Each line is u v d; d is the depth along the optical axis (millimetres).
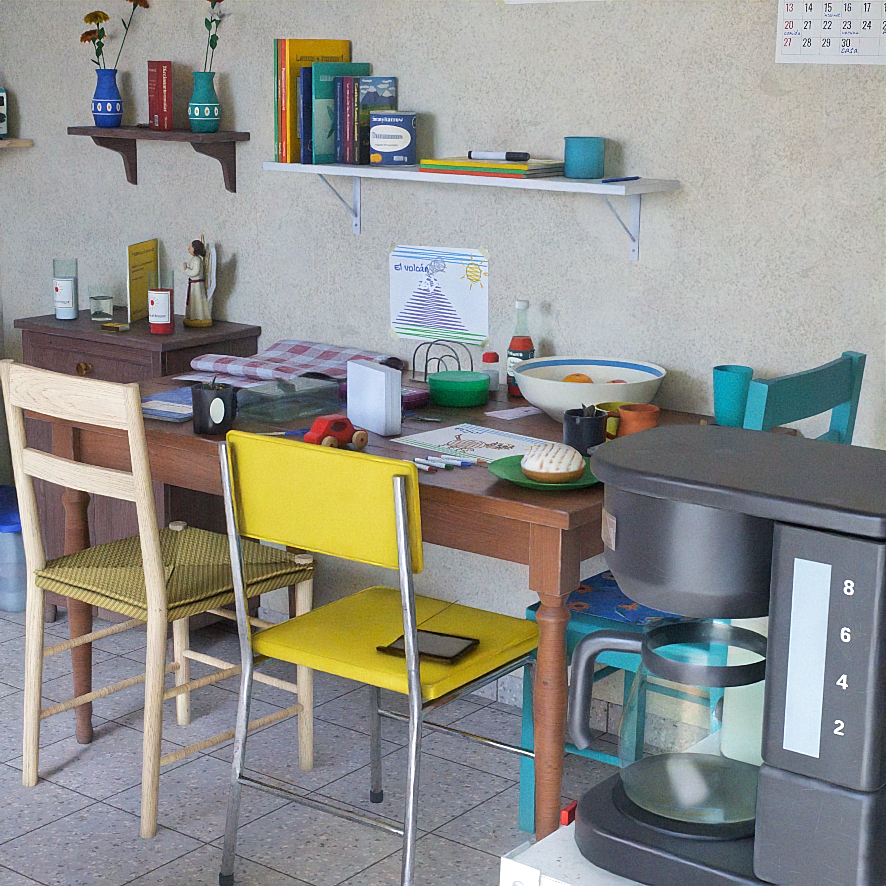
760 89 3351
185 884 3113
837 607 1093
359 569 4207
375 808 3434
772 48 3321
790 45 3292
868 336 3303
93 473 3218
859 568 1079
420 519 2754
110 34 4412
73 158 4576
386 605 3223
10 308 4840
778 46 3307
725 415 3346
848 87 3242
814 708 1114
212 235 4314
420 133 3867
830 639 1099
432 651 2942
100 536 4268
